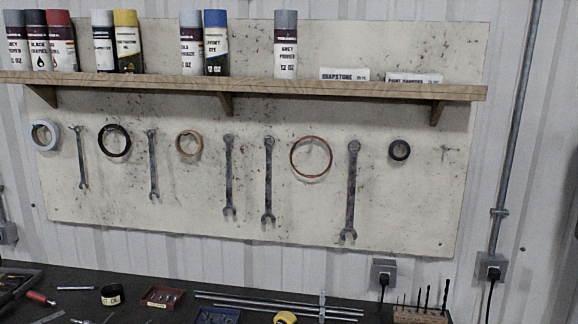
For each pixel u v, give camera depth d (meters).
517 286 1.359
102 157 1.405
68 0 1.307
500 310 1.375
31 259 1.643
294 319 1.259
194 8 1.232
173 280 1.539
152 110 1.321
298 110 1.242
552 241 1.270
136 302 1.410
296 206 1.342
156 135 1.346
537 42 1.108
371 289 1.428
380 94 1.062
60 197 1.486
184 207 1.412
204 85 1.132
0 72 1.223
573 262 1.280
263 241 1.444
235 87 1.119
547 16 1.085
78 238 1.575
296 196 1.331
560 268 1.297
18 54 1.239
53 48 1.211
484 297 1.367
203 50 1.175
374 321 1.336
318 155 1.276
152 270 1.563
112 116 1.351
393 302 1.429
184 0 1.229
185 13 1.116
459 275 1.361
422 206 1.271
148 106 1.319
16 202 1.567
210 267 1.510
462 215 1.292
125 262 1.568
